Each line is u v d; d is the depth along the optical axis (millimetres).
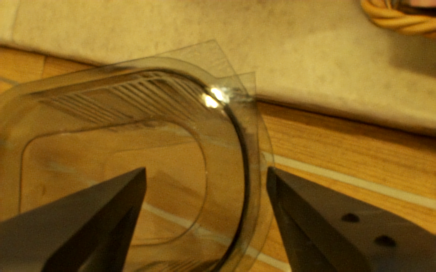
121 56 331
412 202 256
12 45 449
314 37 249
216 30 286
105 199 105
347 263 80
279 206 130
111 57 337
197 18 296
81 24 359
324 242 92
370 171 272
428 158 255
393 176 264
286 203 122
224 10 284
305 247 117
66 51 369
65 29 369
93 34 350
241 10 277
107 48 339
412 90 218
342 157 282
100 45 344
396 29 189
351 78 235
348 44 238
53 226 86
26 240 78
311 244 118
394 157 265
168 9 310
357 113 238
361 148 276
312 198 105
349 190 277
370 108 230
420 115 215
